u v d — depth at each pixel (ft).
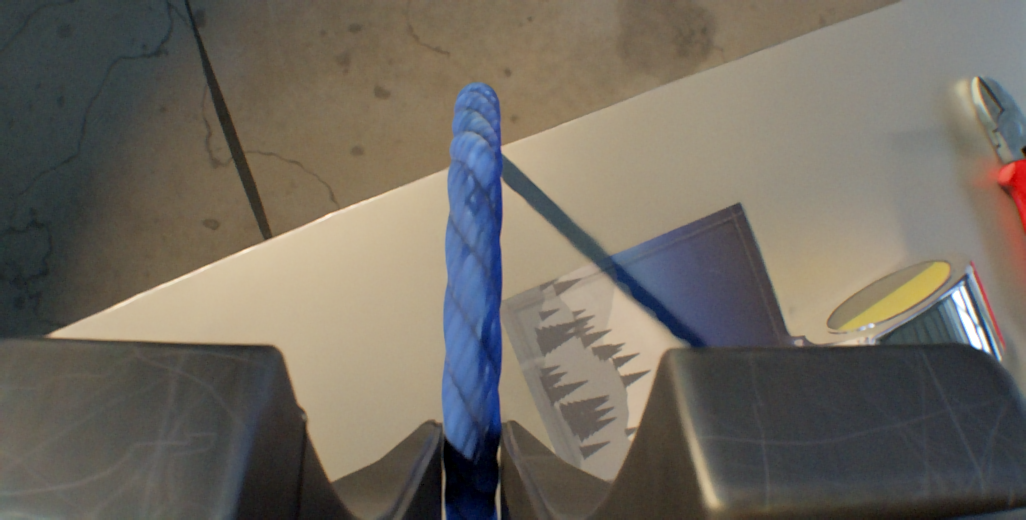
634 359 1.401
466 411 0.451
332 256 1.388
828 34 1.406
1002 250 1.428
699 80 1.400
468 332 0.455
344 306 1.391
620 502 0.177
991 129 1.396
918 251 1.422
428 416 1.401
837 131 1.411
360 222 1.388
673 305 1.400
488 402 0.452
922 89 1.414
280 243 1.385
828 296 1.419
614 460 1.404
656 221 1.405
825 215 1.414
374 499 0.303
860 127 1.412
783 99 1.406
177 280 1.380
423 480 0.361
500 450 0.494
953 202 1.422
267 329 1.388
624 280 1.396
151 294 1.379
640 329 1.399
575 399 1.399
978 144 1.421
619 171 1.400
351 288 1.391
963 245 1.425
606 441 1.403
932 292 1.162
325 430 1.396
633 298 1.398
